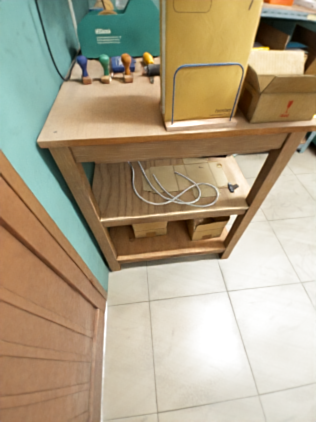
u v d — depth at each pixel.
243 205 0.765
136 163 0.912
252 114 0.478
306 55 1.231
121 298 1.005
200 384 0.810
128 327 0.929
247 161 1.668
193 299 1.005
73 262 0.615
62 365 0.518
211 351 0.877
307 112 0.483
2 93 0.355
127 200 0.776
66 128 0.474
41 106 0.499
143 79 0.655
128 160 0.582
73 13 0.815
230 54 0.382
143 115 0.514
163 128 0.478
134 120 0.499
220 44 0.367
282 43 1.147
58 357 0.494
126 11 0.668
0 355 0.315
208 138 0.508
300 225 1.282
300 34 1.310
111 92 0.594
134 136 0.458
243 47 0.380
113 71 0.680
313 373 0.829
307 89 0.433
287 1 0.980
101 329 0.862
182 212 0.743
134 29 0.709
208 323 0.942
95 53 0.750
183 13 0.331
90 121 0.494
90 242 0.800
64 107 0.536
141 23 0.698
